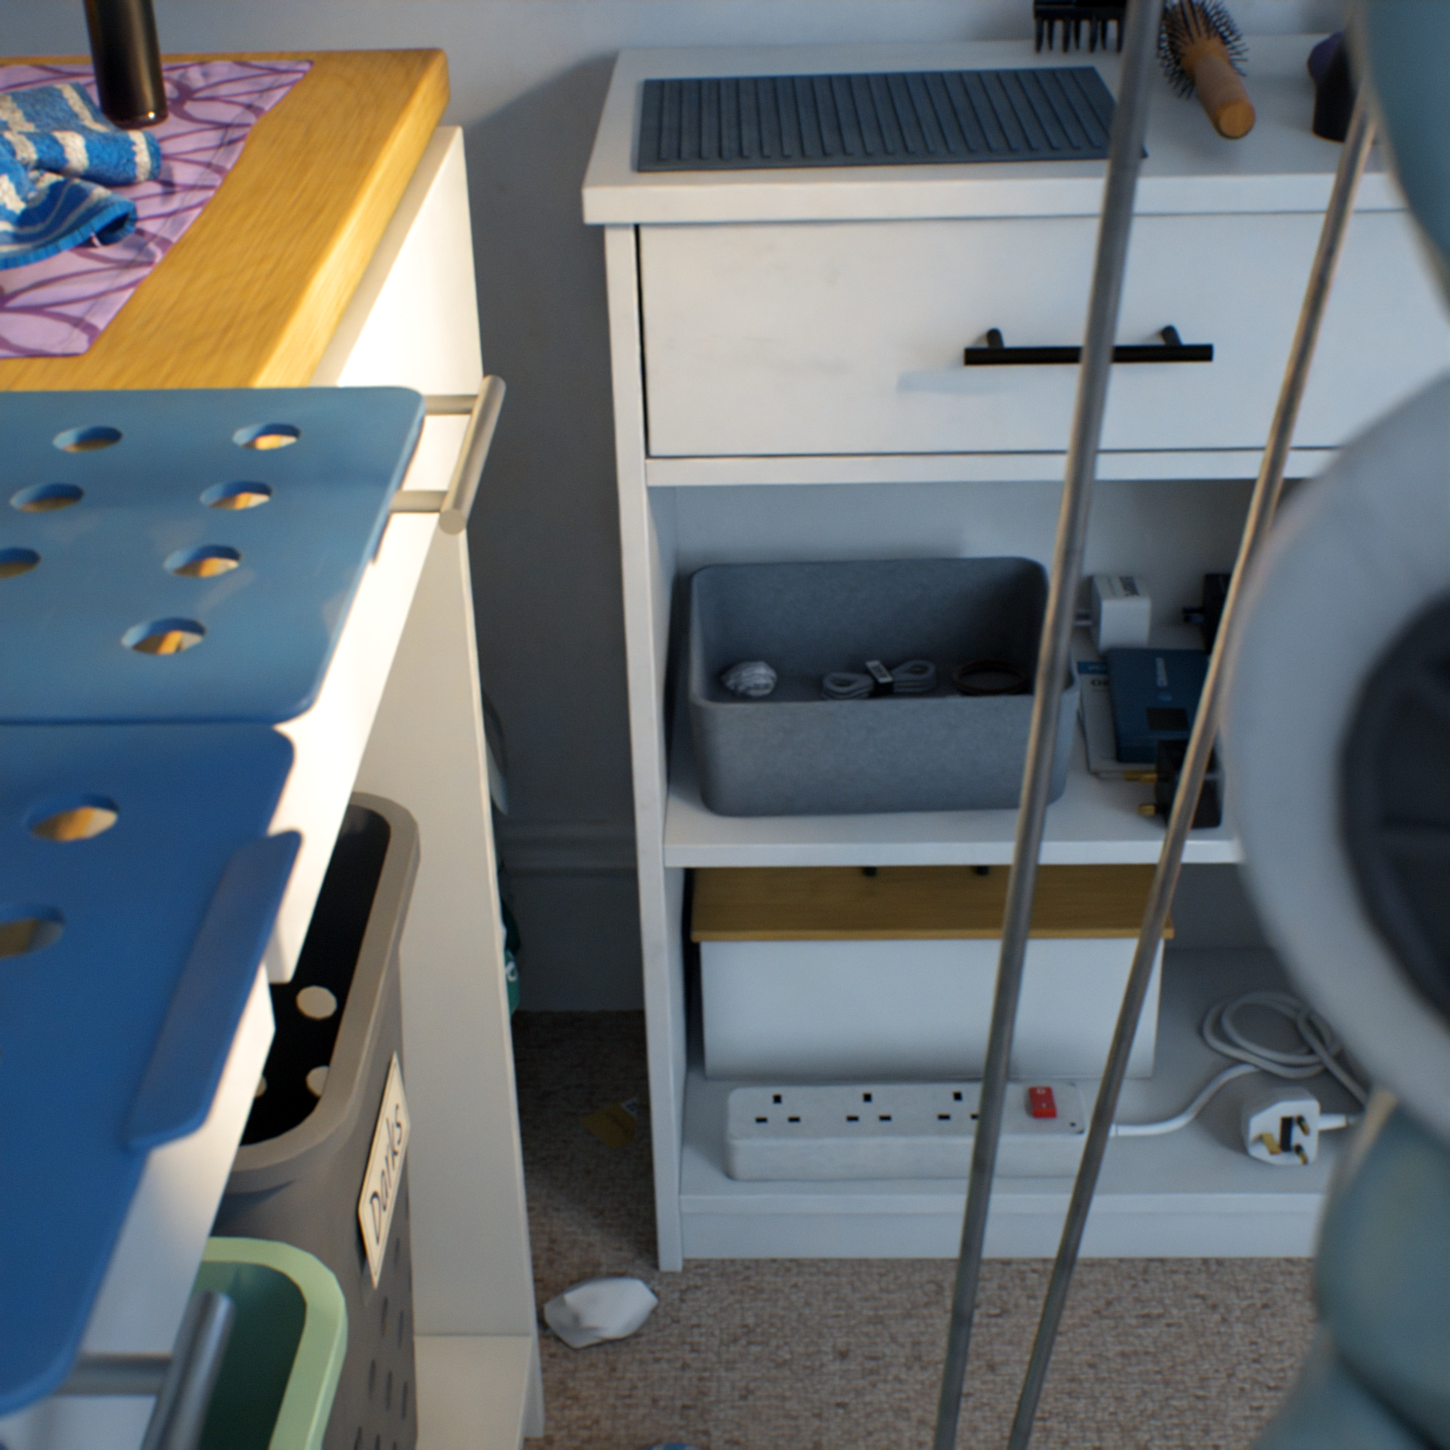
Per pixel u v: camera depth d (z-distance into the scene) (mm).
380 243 889
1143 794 1447
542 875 1781
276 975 672
